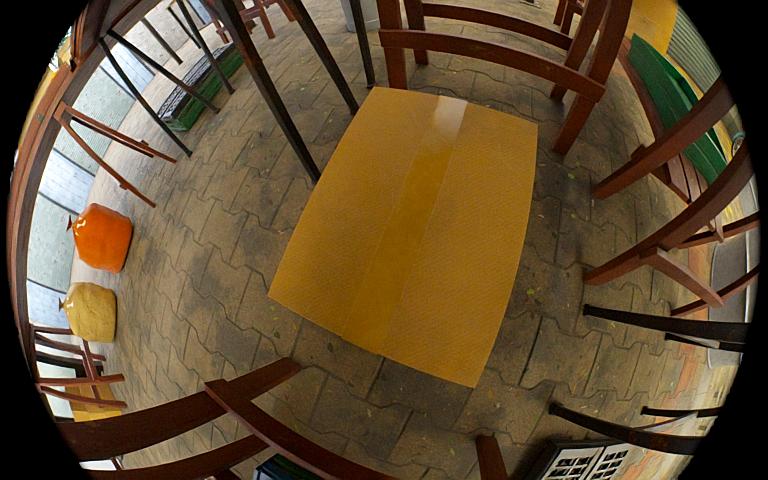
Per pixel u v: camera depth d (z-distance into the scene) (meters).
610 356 0.344
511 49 0.325
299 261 0.310
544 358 0.392
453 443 0.375
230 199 0.659
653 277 0.354
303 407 0.451
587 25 0.238
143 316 0.630
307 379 0.471
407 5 0.439
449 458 0.363
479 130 0.317
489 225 0.278
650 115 0.225
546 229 0.467
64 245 1.321
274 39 1.012
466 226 0.283
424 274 0.277
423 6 0.444
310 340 0.497
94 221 0.514
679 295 0.298
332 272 0.297
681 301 0.289
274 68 0.865
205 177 0.727
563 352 0.385
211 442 0.444
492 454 0.297
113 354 0.641
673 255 0.339
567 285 0.424
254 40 1.106
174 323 0.583
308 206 0.331
